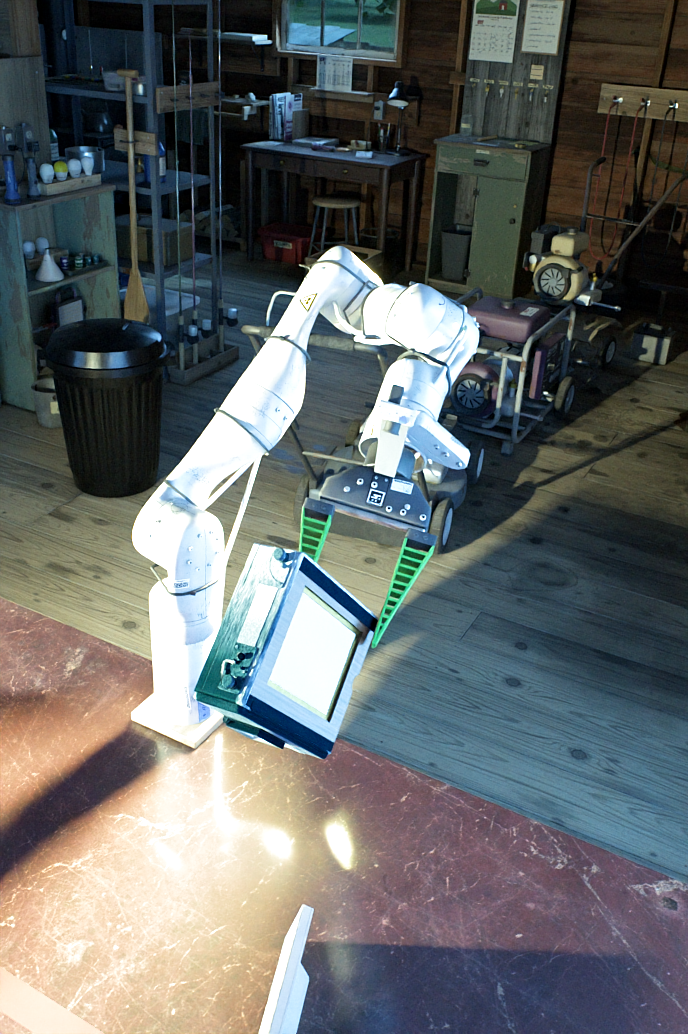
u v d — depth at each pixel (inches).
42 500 145.63
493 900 46.66
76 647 62.41
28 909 45.09
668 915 46.34
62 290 182.00
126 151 184.23
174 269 183.28
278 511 145.78
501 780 98.77
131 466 145.12
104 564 130.91
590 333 185.04
